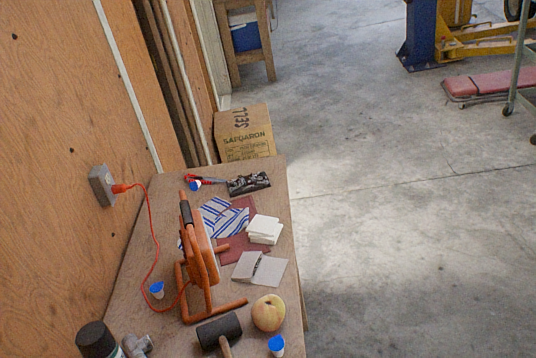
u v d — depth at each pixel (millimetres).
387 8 5977
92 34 1484
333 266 2484
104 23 1588
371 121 3691
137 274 1349
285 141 3676
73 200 1197
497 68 4041
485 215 2603
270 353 1054
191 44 3030
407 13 4341
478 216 2606
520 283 2199
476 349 1968
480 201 2703
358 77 4423
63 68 1258
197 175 1715
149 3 2424
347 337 2116
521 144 3085
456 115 3531
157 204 1626
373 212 2786
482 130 3302
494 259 2340
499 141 3157
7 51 1024
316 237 2694
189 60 2887
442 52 4245
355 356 2033
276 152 3295
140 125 1784
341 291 2337
